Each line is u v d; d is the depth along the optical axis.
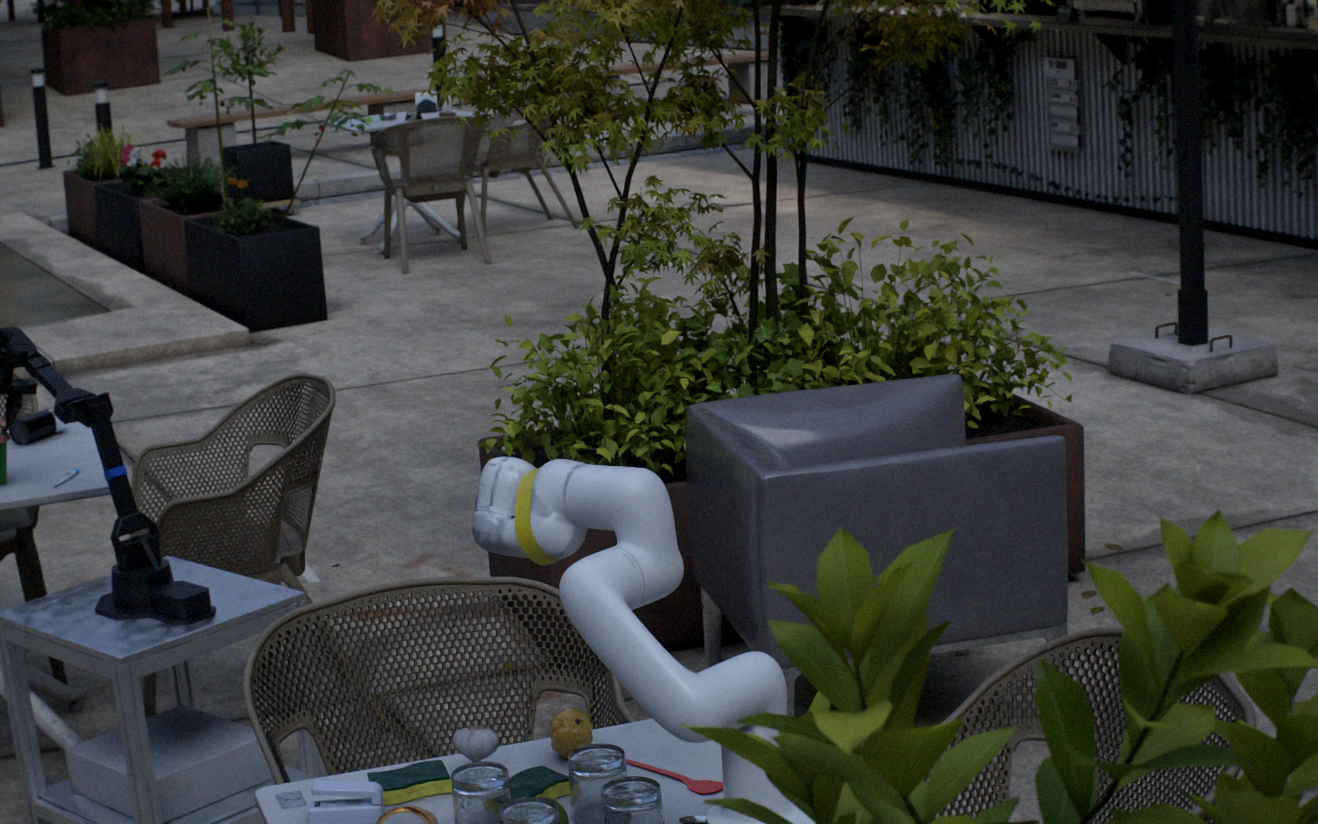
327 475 7.541
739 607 4.725
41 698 5.468
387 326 10.156
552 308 10.317
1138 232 11.432
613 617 2.518
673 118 5.550
